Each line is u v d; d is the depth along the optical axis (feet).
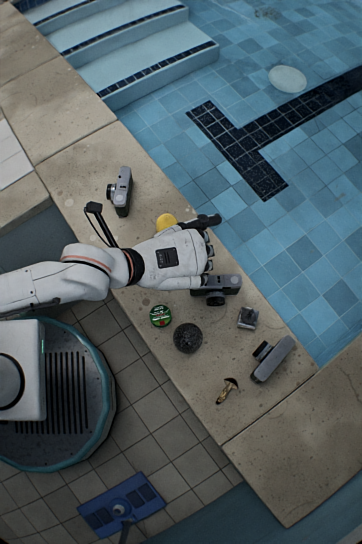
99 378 4.721
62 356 4.818
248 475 2.590
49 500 4.829
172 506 4.857
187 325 2.808
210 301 2.925
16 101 3.940
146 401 5.433
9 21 4.740
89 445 4.416
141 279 2.252
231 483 4.984
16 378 3.297
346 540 1.590
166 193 3.450
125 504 4.708
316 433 2.696
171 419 5.338
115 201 3.161
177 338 2.785
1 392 3.054
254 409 2.776
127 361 5.647
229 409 2.779
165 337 2.982
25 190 3.476
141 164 3.569
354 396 2.792
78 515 4.760
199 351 2.942
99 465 5.073
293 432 2.705
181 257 2.329
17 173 3.556
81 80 4.029
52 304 1.916
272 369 2.656
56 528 4.645
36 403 3.335
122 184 3.224
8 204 3.423
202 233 2.428
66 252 1.985
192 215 3.368
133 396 5.458
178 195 3.443
